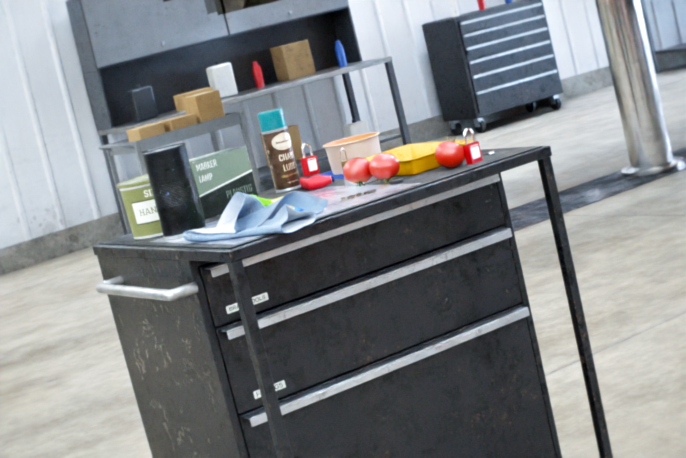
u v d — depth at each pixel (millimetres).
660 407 4463
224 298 3187
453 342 3475
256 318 3003
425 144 3655
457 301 3516
